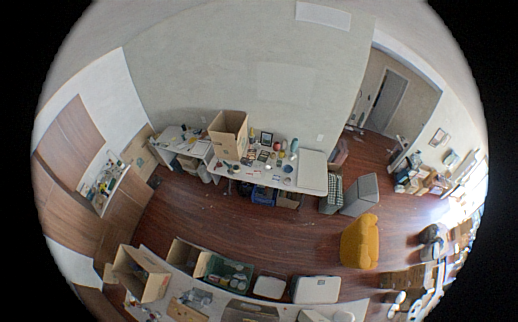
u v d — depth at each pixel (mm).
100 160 1304
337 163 2465
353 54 880
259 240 1834
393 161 2496
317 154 1870
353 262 1070
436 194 1828
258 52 1144
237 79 1429
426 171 1748
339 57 961
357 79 1052
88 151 911
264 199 2030
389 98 2852
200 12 819
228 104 1723
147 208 2017
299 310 632
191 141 1995
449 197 1569
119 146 1706
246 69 1316
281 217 2061
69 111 459
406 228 1587
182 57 1270
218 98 1679
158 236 1723
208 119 1998
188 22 907
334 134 1655
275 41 1021
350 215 1965
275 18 834
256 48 1114
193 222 1963
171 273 783
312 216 2049
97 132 1033
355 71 1000
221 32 1012
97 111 1079
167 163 2416
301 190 1550
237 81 1449
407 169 2125
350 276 1326
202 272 1100
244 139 1866
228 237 1851
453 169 1300
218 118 1700
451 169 1359
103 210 1017
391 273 973
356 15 565
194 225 1932
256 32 979
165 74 1479
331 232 1850
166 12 645
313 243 1768
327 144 1810
